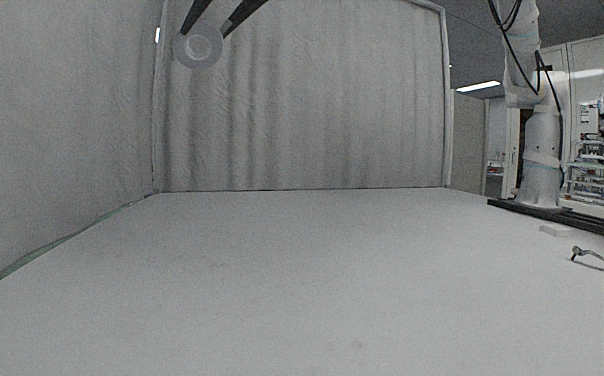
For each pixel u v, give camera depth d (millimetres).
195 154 863
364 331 193
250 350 168
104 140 489
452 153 2290
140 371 128
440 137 1101
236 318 207
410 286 264
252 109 880
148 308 203
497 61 2565
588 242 323
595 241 322
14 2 159
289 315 217
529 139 567
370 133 1004
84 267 254
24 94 228
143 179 762
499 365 130
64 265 247
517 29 434
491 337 162
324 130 975
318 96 934
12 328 116
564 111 477
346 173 1005
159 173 817
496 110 4230
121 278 247
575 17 1159
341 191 950
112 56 475
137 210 569
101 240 352
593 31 1197
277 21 847
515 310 190
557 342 131
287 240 419
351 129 976
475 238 411
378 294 252
